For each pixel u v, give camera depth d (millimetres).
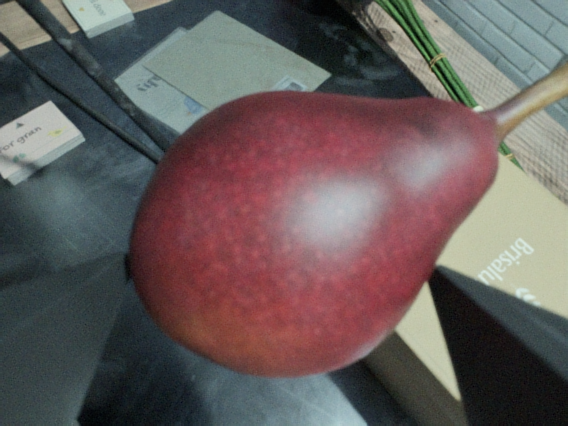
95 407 312
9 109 453
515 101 92
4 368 58
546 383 57
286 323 75
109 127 435
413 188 79
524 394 62
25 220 388
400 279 81
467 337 82
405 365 242
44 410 69
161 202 83
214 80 467
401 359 242
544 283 238
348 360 88
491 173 86
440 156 81
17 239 378
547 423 56
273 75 471
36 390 66
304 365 84
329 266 74
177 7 537
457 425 228
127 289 356
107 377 322
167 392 317
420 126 83
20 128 425
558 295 235
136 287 95
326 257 73
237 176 75
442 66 418
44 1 543
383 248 77
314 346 79
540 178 411
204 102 451
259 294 74
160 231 82
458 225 89
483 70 482
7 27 518
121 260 99
